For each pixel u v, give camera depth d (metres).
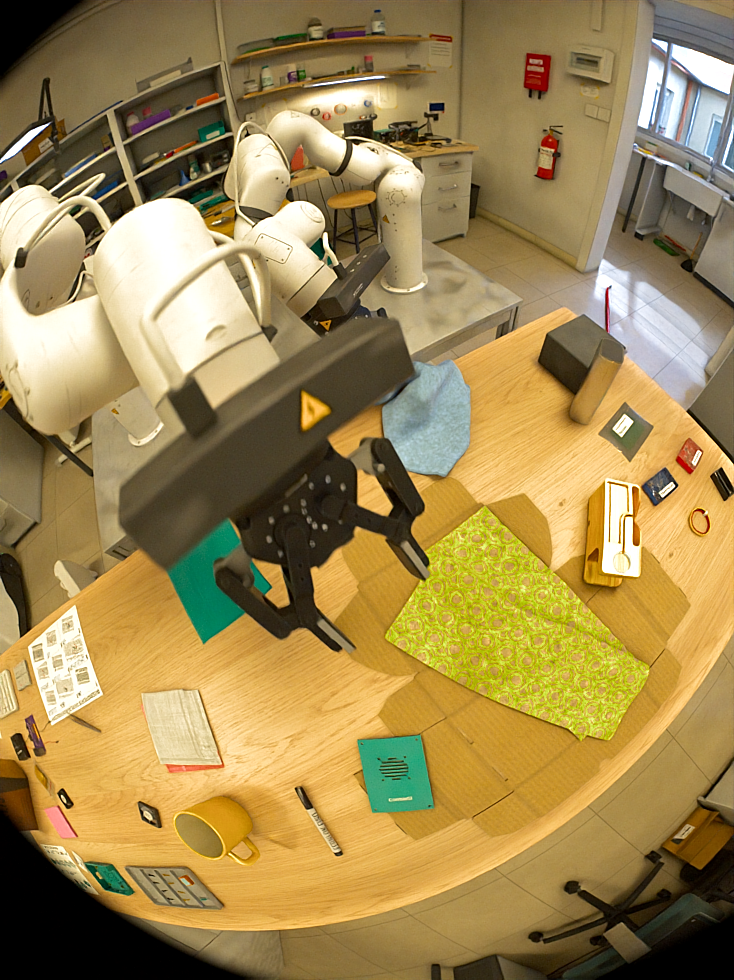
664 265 2.396
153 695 0.320
